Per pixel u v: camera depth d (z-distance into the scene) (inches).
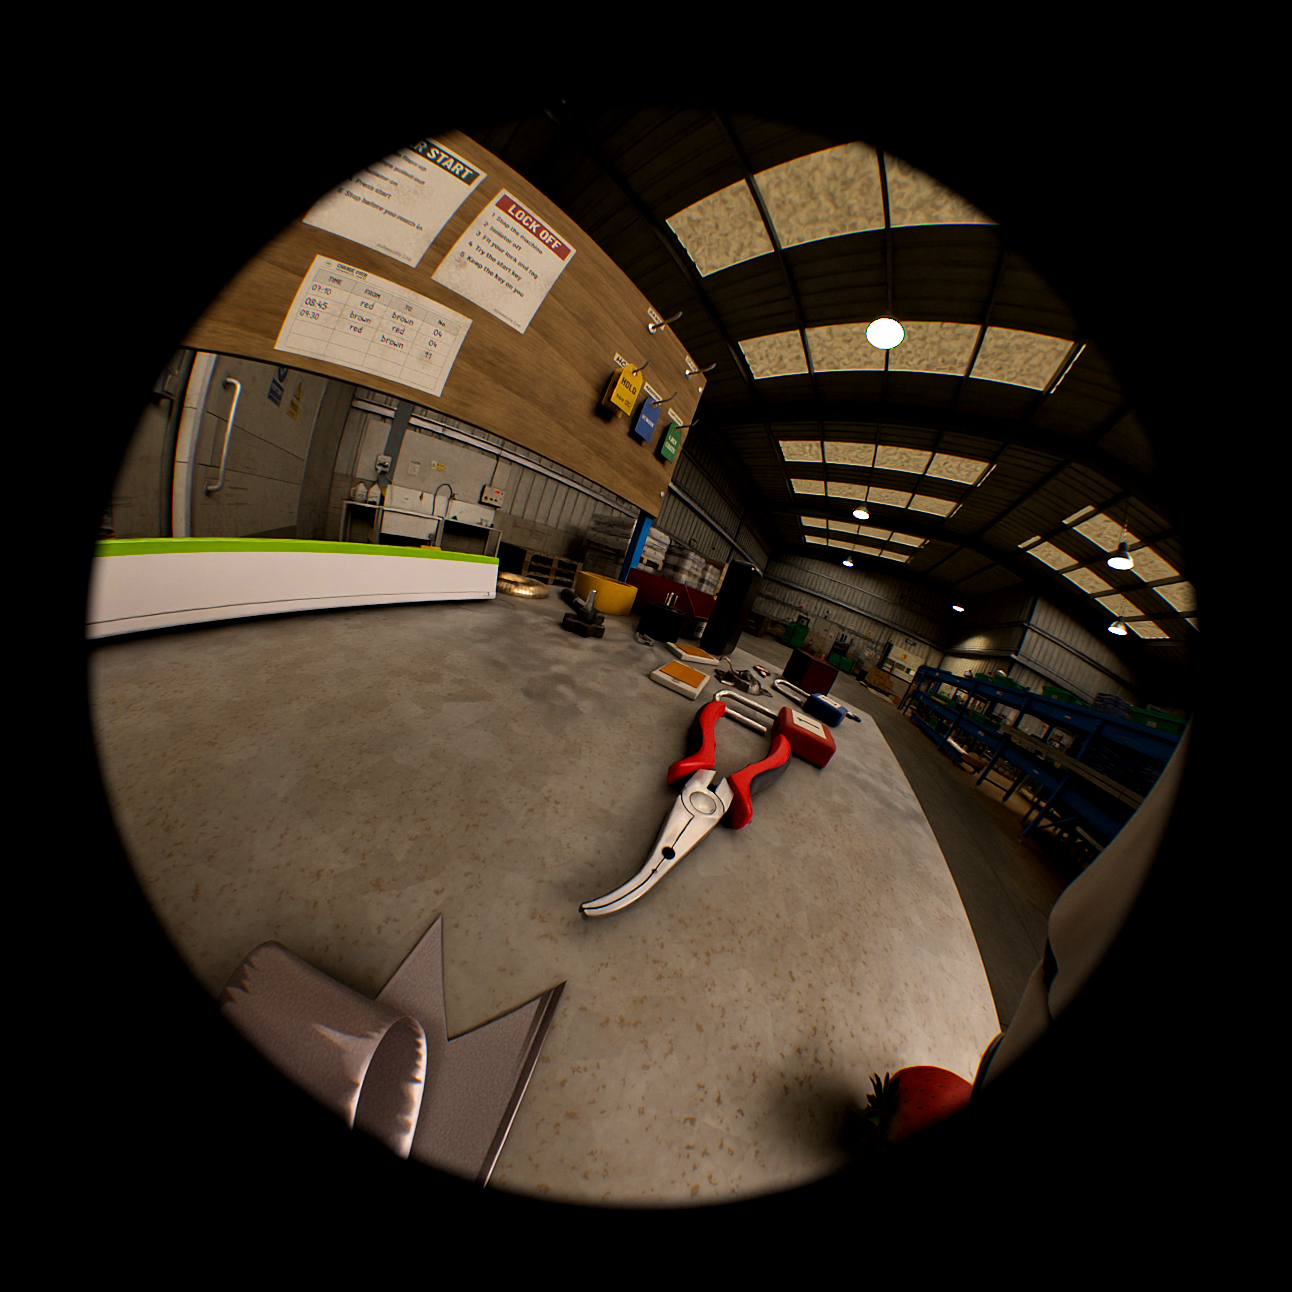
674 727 5.89
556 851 2.41
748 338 109.68
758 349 117.10
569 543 196.94
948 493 156.78
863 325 67.29
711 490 302.25
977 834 43.19
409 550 6.07
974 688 115.67
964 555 227.84
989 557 171.57
